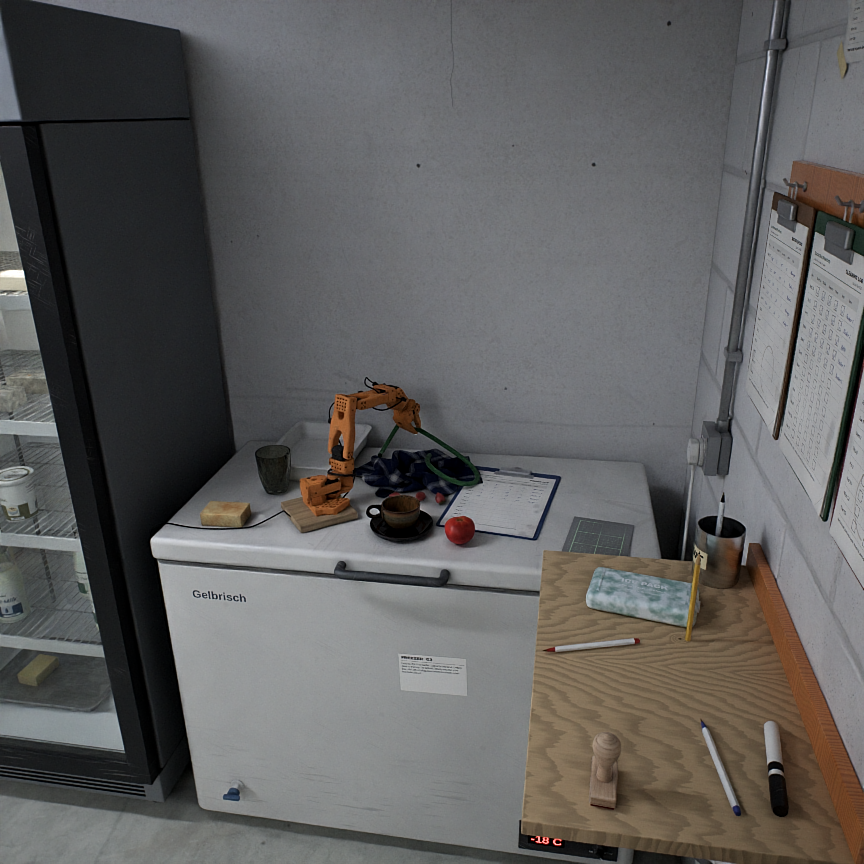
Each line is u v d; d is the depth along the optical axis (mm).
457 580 1606
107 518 1693
